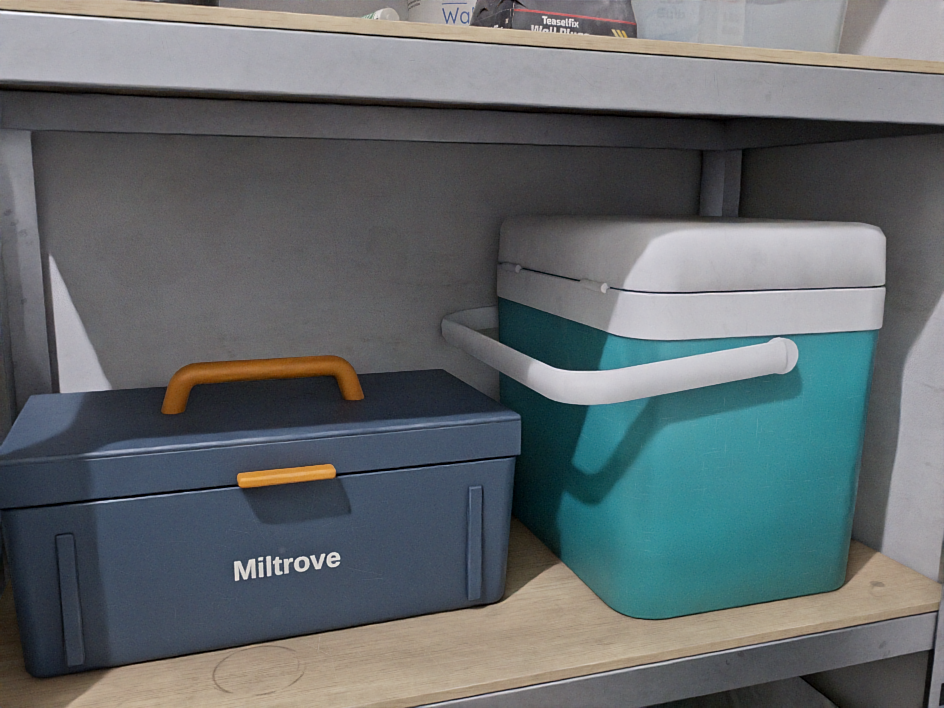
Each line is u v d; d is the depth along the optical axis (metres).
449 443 0.668
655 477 0.665
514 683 0.610
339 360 0.722
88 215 0.839
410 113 0.894
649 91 0.559
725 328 0.652
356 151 0.910
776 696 0.937
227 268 0.890
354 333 0.945
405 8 0.899
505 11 0.587
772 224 0.664
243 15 0.474
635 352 0.650
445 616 0.696
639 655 0.641
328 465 0.630
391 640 0.658
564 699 0.625
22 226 0.810
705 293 0.643
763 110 0.589
